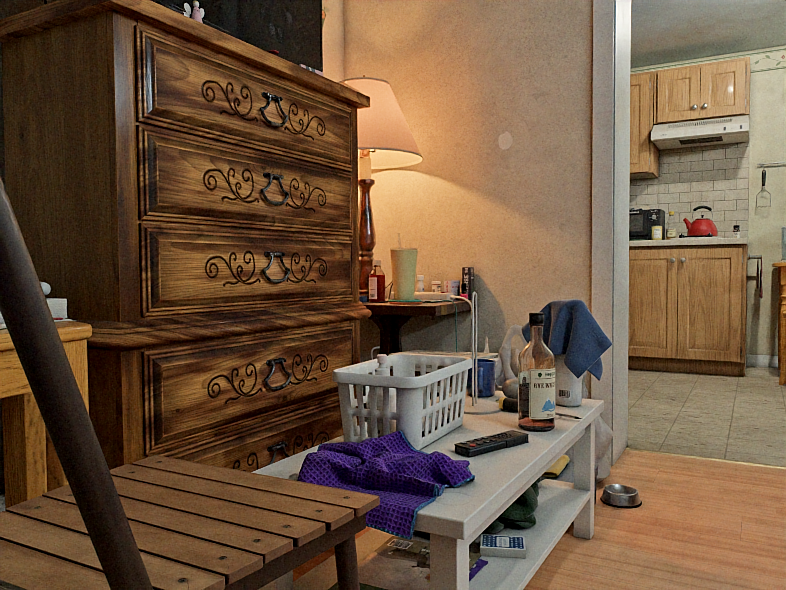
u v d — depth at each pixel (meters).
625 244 2.502
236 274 1.519
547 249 2.411
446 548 0.949
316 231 1.810
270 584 1.116
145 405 1.314
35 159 1.380
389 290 2.692
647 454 2.486
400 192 2.653
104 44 1.258
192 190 1.397
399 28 2.625
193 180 1.399
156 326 1.331
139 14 1.271
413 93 2.611
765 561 1.575
